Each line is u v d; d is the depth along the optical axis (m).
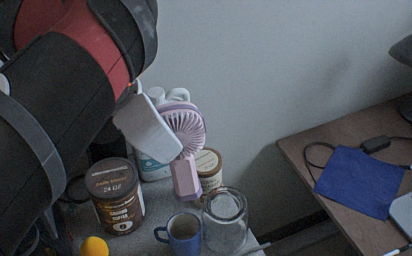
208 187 1.084
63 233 1.067
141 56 0.366
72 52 0.304
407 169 1.411
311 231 2.068
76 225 1.126
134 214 1.064
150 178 1.205
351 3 1.279
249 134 1.487
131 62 0.349
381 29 1.410
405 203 1.296
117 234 1.090
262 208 1.846
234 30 1.173
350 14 1.307
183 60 1.170
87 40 0.317
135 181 1.014
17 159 0.260
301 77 1.405
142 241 1.084
